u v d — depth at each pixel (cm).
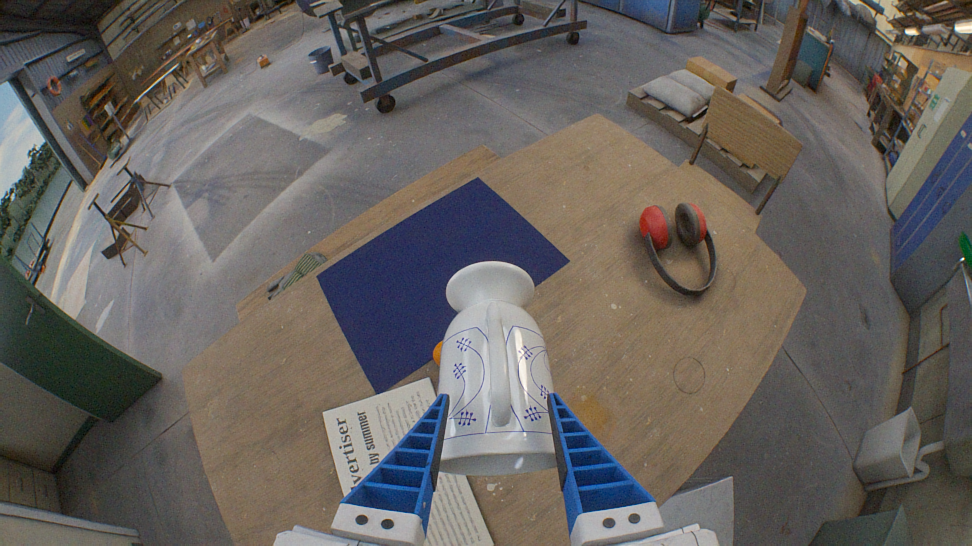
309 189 195.2
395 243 69.4
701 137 102.5
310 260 102.8
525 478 44.7
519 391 17.7
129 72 547.7
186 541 86.8
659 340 53.0
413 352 57.0
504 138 197.9
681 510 45.8
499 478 45.1
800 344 110.3
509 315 21.3
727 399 45.4
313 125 238.0
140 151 343.4
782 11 514.4
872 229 132.4
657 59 255.8
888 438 46.8
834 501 61.4
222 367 58.4
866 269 118.5
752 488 84.8
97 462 100.9
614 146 79.0
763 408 101.1
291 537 7.8
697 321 53.6
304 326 61.7
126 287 180.4
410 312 60.9
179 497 100.2
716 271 54.8
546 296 59.9
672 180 71.5
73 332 74.9
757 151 85.3
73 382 82.2
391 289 63.8
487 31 306.6
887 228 129.3
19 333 40.6
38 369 55.8
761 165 86.9
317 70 294.1
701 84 185.1
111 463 103.3
